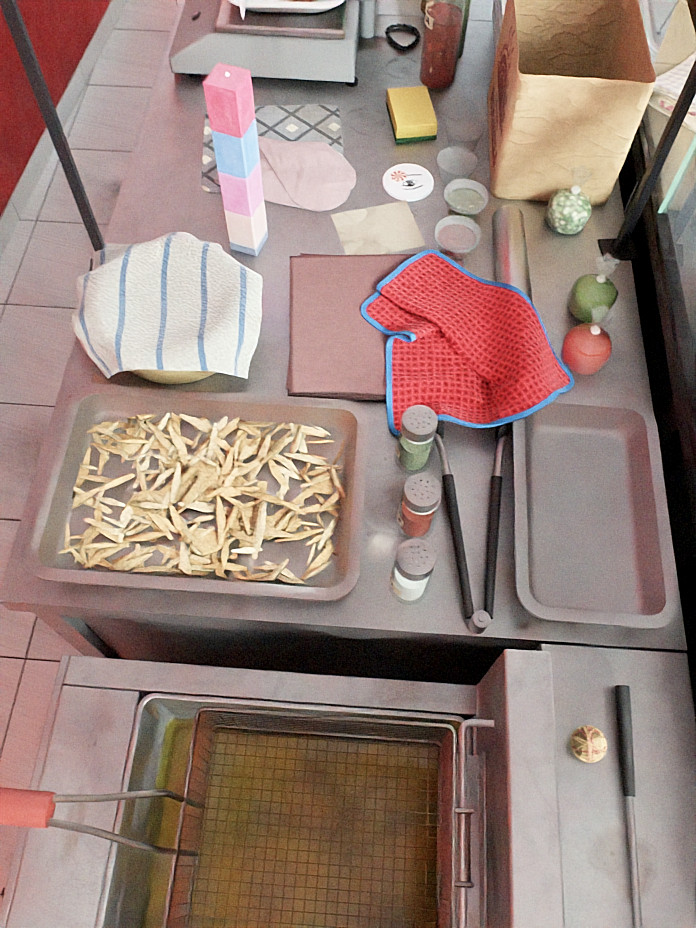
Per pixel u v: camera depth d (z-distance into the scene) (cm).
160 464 88.4
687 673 78.6
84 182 247.2
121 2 290.4
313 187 110.1
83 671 84.9
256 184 96.6
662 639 80.3
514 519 86.7
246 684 84.5
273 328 99.2
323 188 110.1
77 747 81.0
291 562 83.6
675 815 72.1
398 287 99.6
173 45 120.8
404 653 94.5
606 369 96.9
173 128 117.6
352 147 116.0
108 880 74.9
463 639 81.7
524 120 99.2
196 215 108.7
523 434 87.5
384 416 93.0
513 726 67.2
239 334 90.4
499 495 85.8
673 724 76.2
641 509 85.7
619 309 101.7
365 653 95.8
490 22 132.2
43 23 236.5
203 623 83.2
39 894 74.4
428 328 95.1
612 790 73.1
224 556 82.8
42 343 215.9
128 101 266.8
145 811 87.0
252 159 92.8
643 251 167.2
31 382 209.5
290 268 102.3
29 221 238.5
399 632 81.0
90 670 84.9
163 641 97.6
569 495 88.1
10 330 217.9
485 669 99.0
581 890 69.0
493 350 95.1
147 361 87.8
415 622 80.8
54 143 84.4
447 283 100.9
